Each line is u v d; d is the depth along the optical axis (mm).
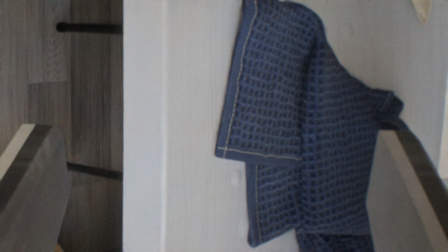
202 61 376
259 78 400
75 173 1278
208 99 382
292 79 422
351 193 437
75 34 1248
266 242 417
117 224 1356
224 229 403
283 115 418
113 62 1310
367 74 494
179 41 364
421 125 567
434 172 111
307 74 421
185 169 376
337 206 428
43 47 1208
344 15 466
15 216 113
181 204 377
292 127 424
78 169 1203
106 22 1290
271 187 419
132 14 376
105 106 1307
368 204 137
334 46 461
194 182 381
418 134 565
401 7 524
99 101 1297
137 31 374
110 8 1294
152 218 376
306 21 418
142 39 371
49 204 134
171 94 363
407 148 121
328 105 426
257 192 411
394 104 490
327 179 425
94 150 1301
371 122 449
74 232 1290
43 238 130
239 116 392
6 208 113
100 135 1307
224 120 386
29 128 144
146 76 371
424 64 561
